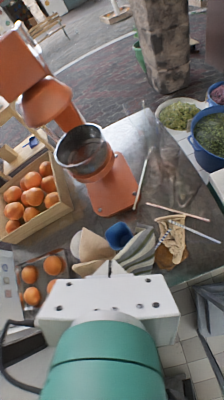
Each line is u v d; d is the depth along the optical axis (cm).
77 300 14.3
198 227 43.5
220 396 84.2
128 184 52.8
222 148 49.9
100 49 250.5
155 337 12.2
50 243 61.1
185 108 73.9
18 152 212.9
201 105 74.1
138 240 34.6
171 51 112.8
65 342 9.0
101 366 6.7
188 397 71.5
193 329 107.4
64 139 36.5
